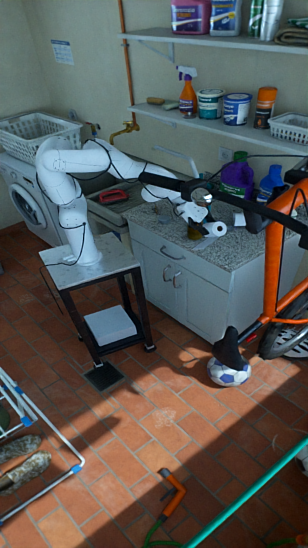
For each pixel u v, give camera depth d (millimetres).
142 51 1757
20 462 1713
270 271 924
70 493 1595
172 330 2263
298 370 1986
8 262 2904
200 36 1321
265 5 1088
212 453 1686
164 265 1882
